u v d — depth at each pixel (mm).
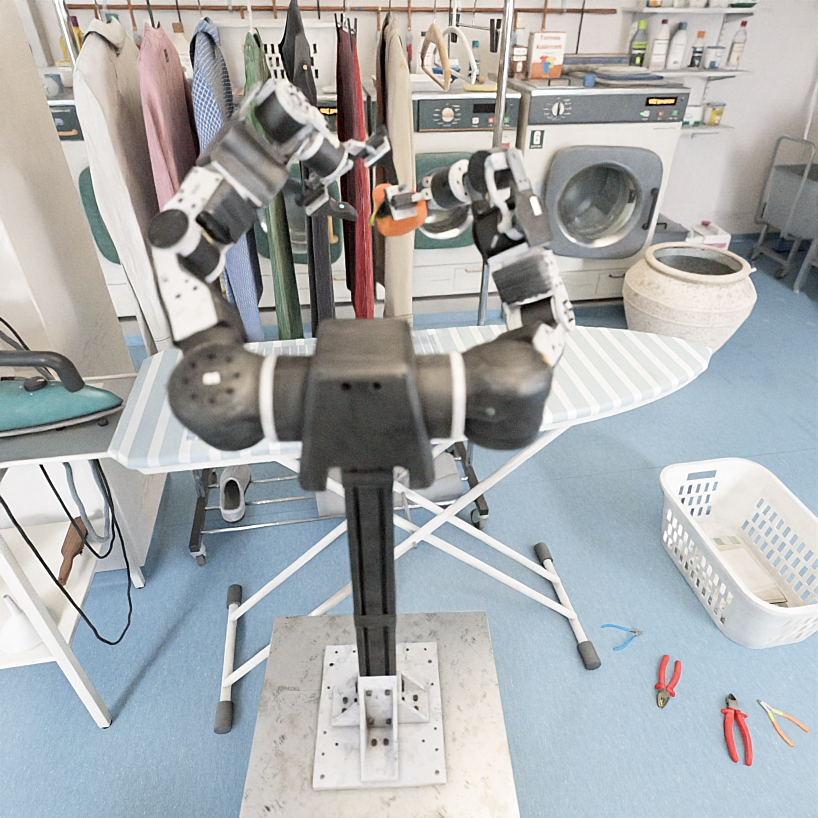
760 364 2949
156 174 1151
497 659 1629
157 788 1357
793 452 2382
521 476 2247
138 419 1044
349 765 962
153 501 1959
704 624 1726
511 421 605
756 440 2444
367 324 624
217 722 1441
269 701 1057
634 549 1957
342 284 3061
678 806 1338
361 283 1428
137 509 1796
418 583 1835
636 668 1611
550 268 775
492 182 743
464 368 600
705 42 3552
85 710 1502
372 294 1410
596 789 1365
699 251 2899
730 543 1959
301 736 1008
